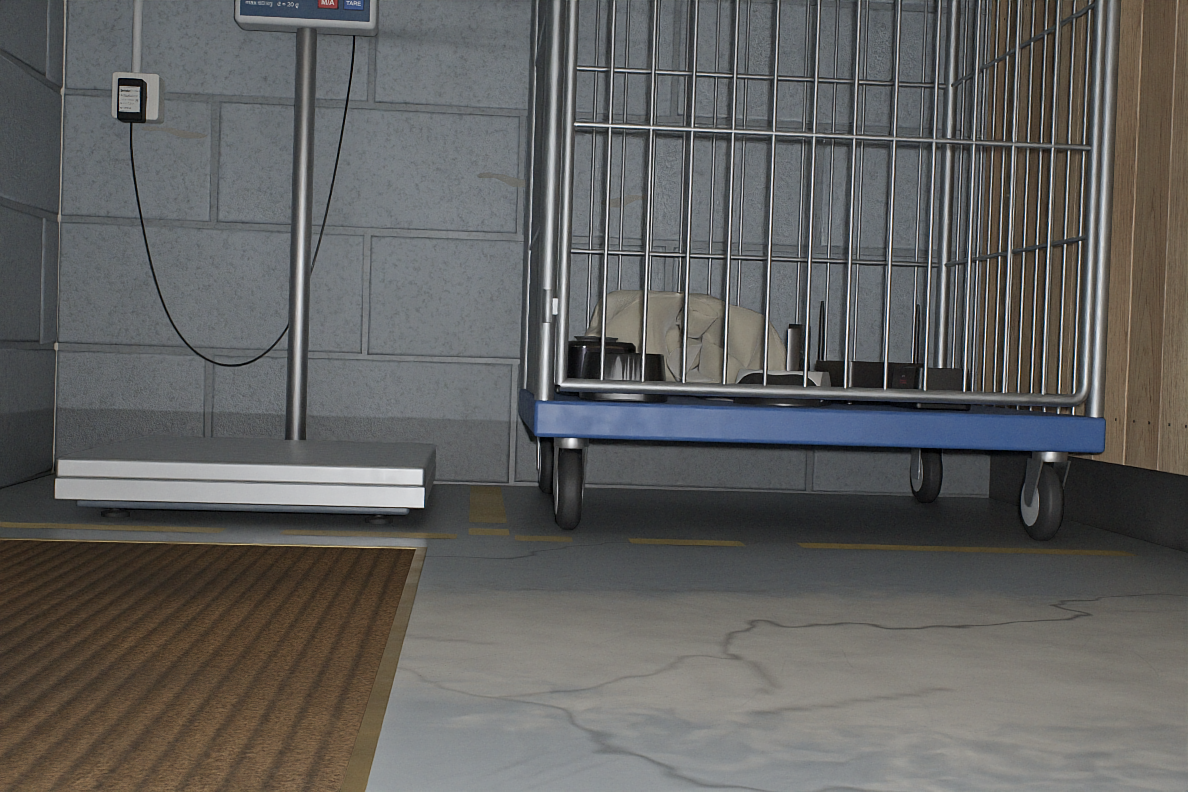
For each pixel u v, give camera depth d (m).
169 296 2.466
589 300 2.458
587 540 1.789
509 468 2.524
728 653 1.116
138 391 2.466
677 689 0.987
